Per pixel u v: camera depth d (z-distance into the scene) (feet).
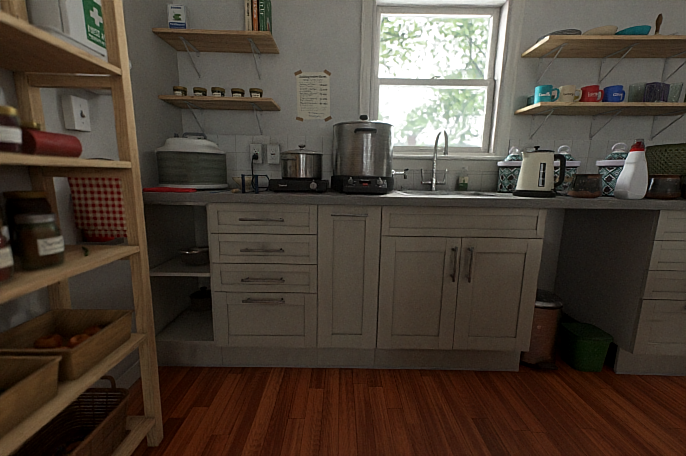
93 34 3.514
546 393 4.813
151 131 5.245
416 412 4.363
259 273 4.841
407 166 6.364
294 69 6.079
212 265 4.791
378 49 6.307
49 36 2.311
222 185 5.366
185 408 4.374
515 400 4.645
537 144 6.306
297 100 6.175
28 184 3.225
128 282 4.737
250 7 5.300
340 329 5.005
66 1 3.182
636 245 5.002
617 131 6.292
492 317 4.972
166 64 5.672
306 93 6.152
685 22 5.959
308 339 5.006
